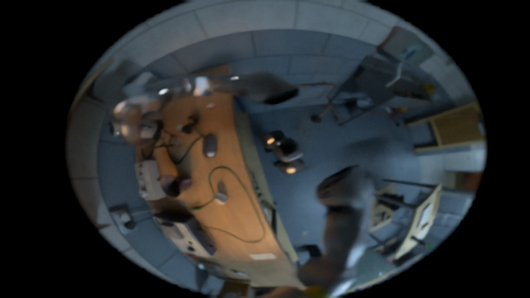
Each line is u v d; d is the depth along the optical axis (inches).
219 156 13.96
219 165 13.71
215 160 13.84
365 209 3.73
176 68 14.60
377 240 22.47
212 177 13.34
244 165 13.78
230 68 19.32
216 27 7.14
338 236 3.09
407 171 46.45
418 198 40.53
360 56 17.84
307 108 54.34
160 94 4.16
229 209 12.37
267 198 37.57
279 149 17.86
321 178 46.96
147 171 10.96
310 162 48.55
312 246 36.29
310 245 37.57
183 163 13.67
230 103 15.69
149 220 9.53
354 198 4.01
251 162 40.48
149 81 10.23
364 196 4.04
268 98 6.78
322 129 51.90
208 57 15.12
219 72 17.64
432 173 44.59
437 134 28.28
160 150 14.04
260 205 13.31
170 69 14.00
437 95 20.01
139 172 10.80
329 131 51.71
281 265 9.12
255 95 6.57
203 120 15.10
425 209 10.78
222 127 14.83
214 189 12.98
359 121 53.24
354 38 11.00
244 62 20.01
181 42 7.91
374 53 13.93
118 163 9.16
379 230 37.11
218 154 14.02
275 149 19.72
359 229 2.94
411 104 23.89
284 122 52.52
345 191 4.41
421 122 38.73
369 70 20.32
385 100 21.66
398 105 25.06
